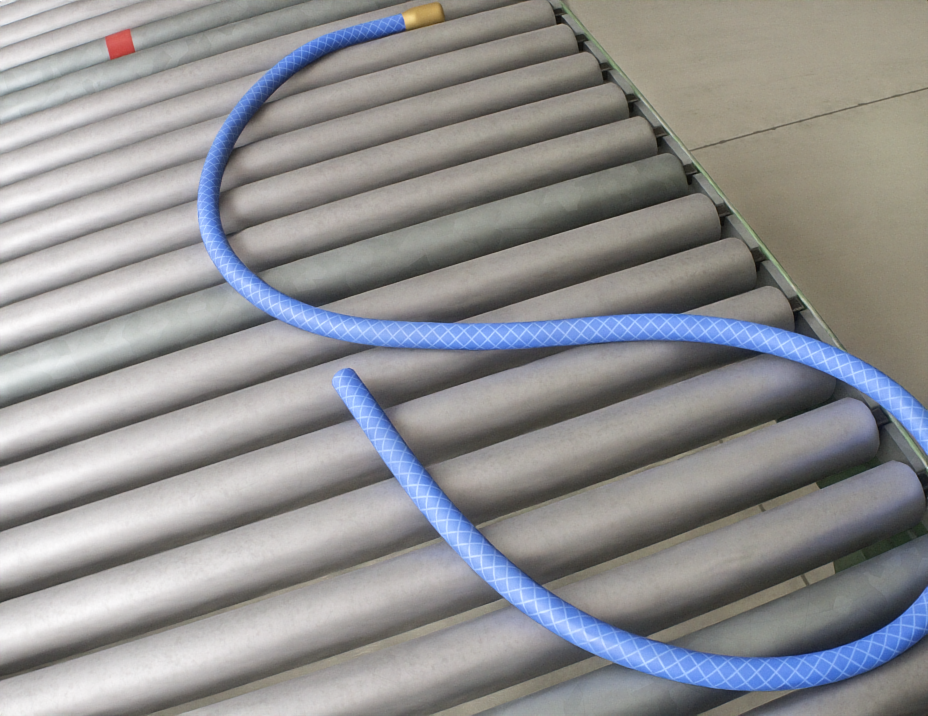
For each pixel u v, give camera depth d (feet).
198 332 1.656
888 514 1.305
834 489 1.327
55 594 1.327
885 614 1.217
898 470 1.330
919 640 1.156
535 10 2.154
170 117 2.040
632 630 1.257
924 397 3.630
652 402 1.444
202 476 1.433
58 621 1.306
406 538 1.384
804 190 4.407
